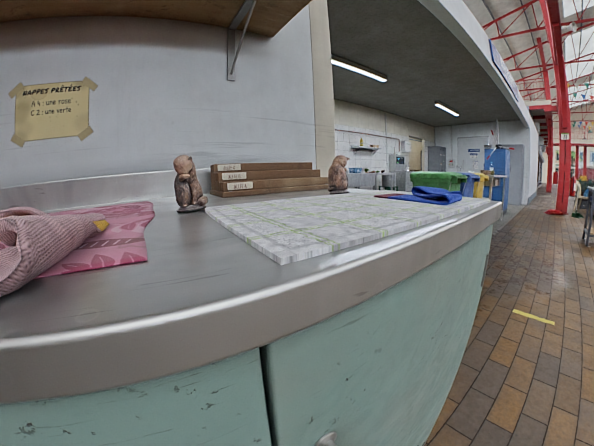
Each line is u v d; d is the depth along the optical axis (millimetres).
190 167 304
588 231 1845
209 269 119
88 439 65
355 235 159
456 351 332
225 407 103
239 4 511
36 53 362
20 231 79
